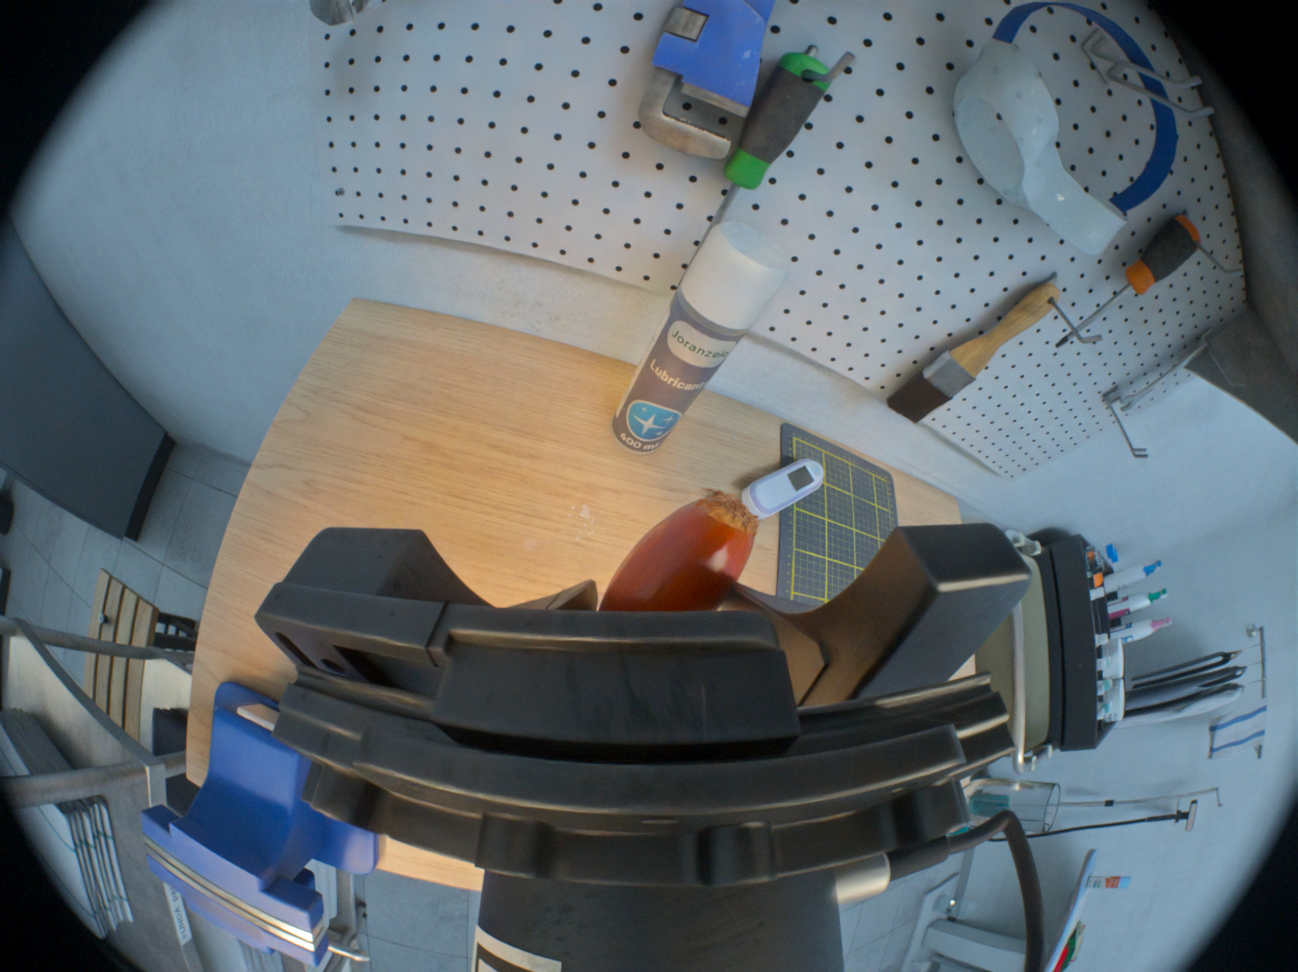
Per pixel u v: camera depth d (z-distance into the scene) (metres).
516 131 0.191
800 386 0.445
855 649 0.051
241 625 0.211
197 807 0.086
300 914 0.079
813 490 0.442
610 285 0.349
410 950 0.548
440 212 0.250
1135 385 0.236
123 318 0.253
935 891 1.106
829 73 0.098
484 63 0.138
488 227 0.268
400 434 0.324
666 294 0.327
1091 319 0.188
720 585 0.128
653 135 0.173
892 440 0.505
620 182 0.231
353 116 0.150
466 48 0.125
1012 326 0.241
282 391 0.532
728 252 0.198
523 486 0.350
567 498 0.361
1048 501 0.561
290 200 0.217
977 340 0.273
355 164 0.190
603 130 0.193
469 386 0.365
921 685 0.051
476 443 0.348
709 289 0.221
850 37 0.104
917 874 1.154
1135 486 0.427
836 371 0.380
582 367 0.419
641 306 0.370
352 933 0.427
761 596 0.108
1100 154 0.080
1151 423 0.287
